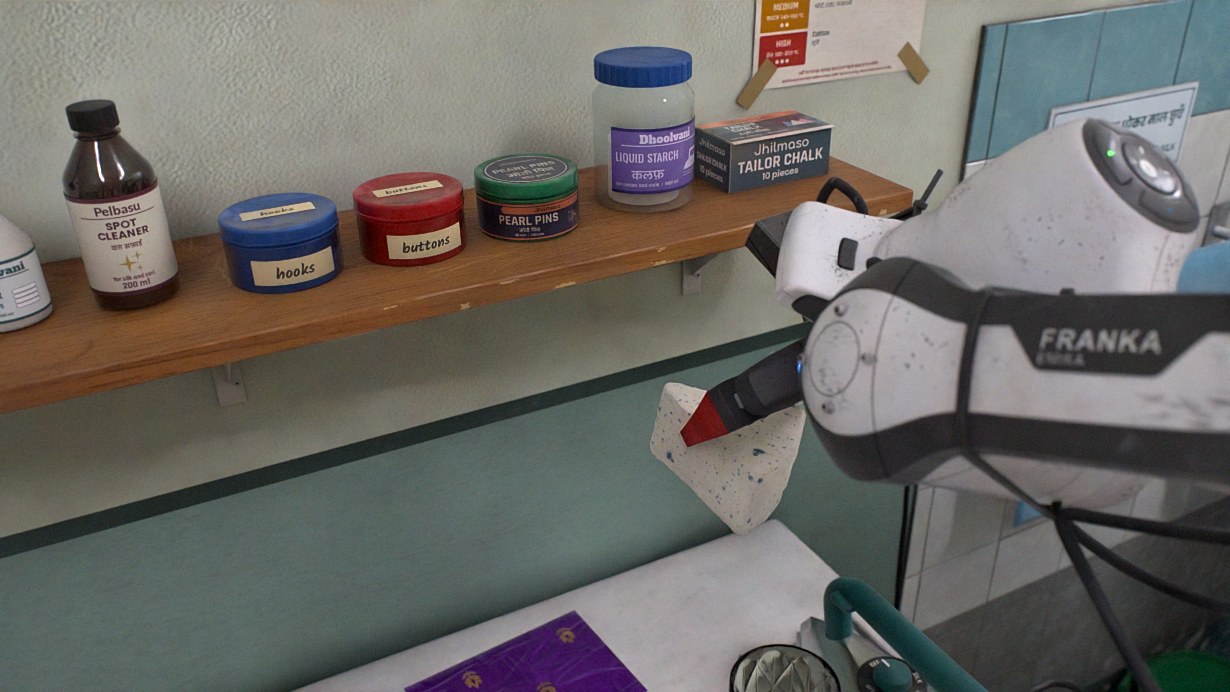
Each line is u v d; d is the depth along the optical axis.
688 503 1.191
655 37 0.923
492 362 0.986
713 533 1.233
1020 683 1.735
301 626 1.010
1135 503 1.662
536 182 0.763
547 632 1.085
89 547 0.874
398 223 0.728
